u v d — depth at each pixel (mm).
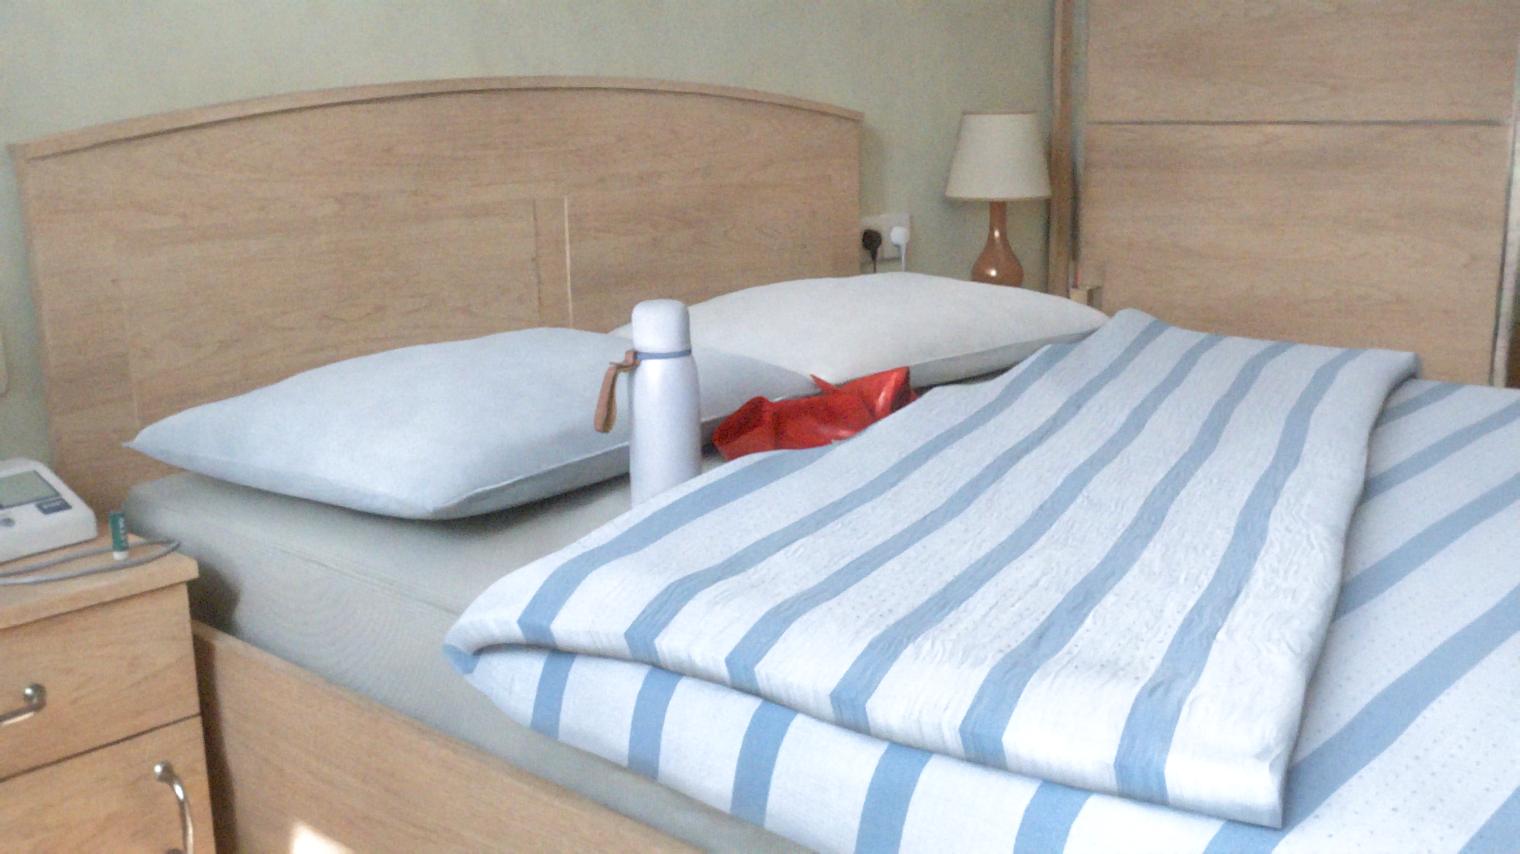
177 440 1620
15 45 1677
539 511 1572
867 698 959
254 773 1528
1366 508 1444
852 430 1779
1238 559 1178
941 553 1224
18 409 1732
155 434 1641
